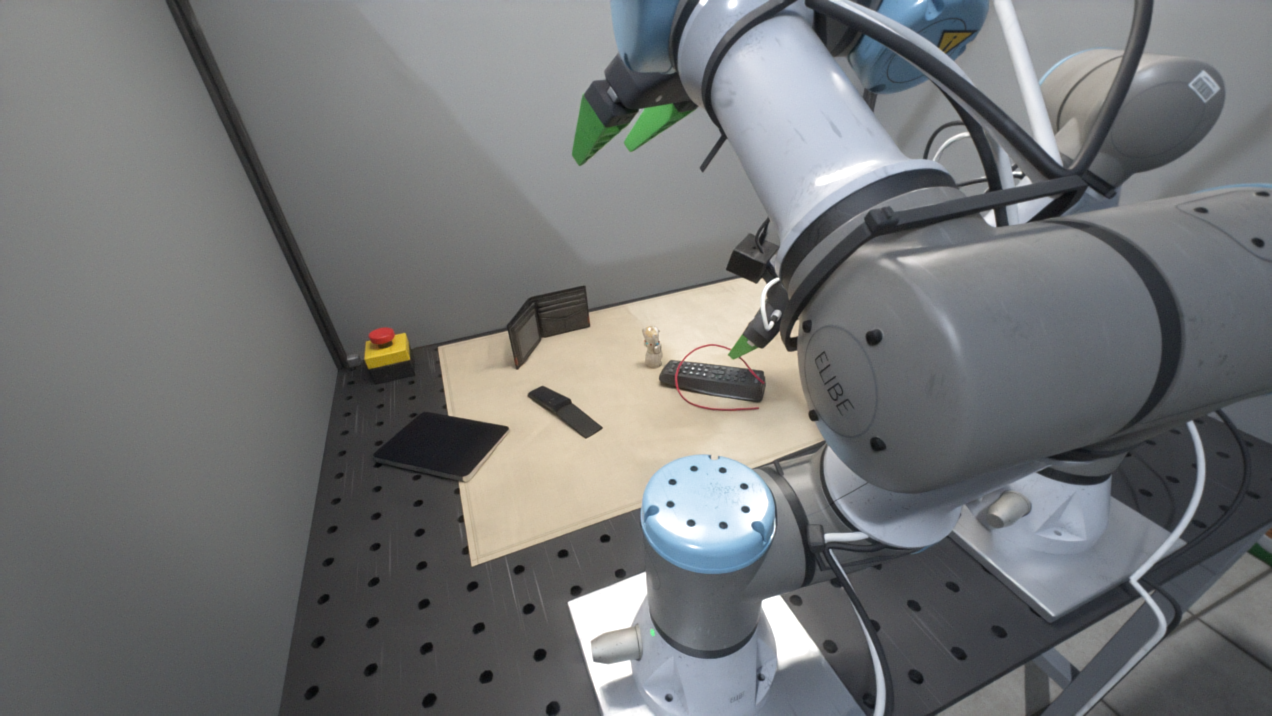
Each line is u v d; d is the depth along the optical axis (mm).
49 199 341
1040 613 474
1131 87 352
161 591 345
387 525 613
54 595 268
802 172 174
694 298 1085
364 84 741
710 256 1118
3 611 241
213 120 662
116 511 325
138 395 375
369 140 778
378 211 832
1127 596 487
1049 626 467
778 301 651
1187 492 585
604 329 993
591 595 505
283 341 694
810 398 171
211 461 446
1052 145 165
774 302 655
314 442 707
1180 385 137
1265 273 139
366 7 699
